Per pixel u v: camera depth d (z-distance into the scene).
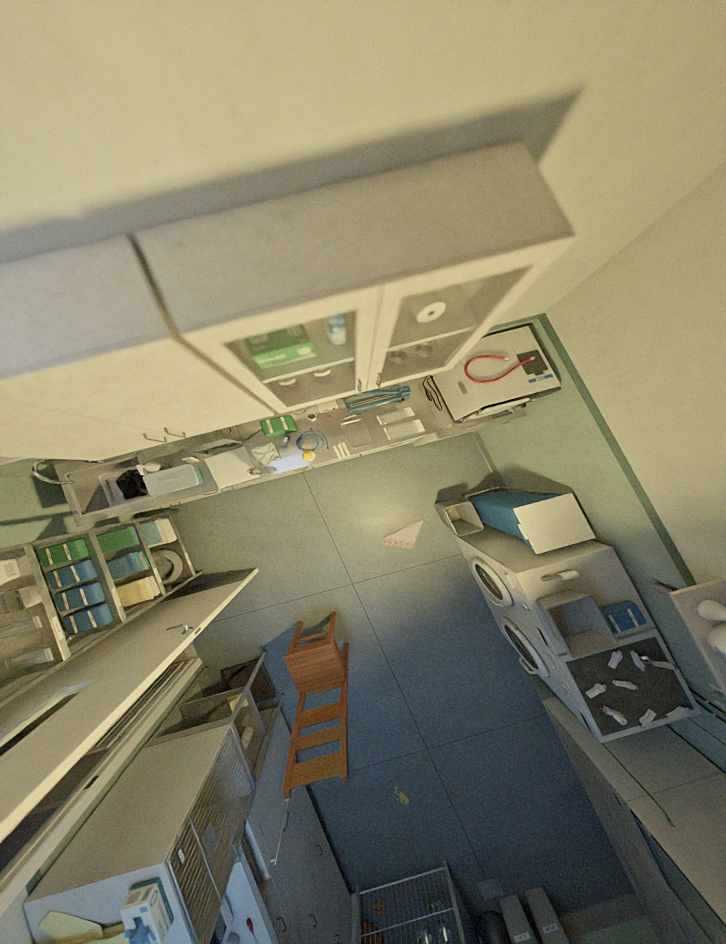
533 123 0.474
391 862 2.233
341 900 2.015
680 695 1.439
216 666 2.367
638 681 1.445
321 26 0.314
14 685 1.302
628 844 1.712
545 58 0.393
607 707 1.424
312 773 1.410
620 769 1.630
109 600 1.591
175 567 2.202
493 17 0.341
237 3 0.285
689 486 1.063
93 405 0.618
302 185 0.475
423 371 1.039
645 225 0.844
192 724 1.982
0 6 0.255
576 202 0.678
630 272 0.944
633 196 0.709
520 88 0.420
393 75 0.369
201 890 1.268
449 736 2.317
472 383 1.348
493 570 1.852
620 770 1.626
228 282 0.467
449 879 2.125
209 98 0.346
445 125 0.442
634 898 2.191
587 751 1.758
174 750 1.592
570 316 1.207
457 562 2.443
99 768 1.493
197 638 2.387
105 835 1.236
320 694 2.346
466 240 0.474
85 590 1.543
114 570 1.853
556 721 2.004
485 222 0.477
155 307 0.463
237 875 1.430
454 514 2.477
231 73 0.331
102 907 1.067
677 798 1.456
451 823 2.258
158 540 2.206
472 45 0.361
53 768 0.790
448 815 2.264
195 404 0.766
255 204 0.480
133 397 0.631
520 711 2.334
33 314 0.462
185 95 0.338
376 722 2.327
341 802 2.272
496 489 2.500
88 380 0.518
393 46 0.343
